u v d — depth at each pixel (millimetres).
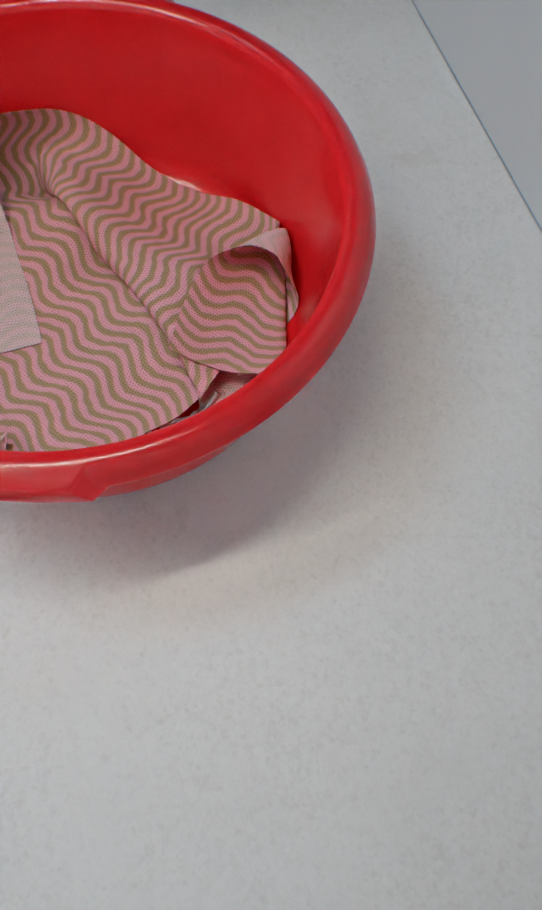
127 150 632
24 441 527
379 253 627
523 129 626
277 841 452
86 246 594
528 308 607
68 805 457
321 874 445
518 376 582
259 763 469
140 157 642
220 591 511
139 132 624
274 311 580
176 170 642
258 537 527
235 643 497
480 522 534
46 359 557
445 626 504
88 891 439
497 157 671
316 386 575
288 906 438
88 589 510
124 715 478
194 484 542
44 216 593
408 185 656
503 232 638
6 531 525
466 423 565
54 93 593
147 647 495
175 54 560
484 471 550
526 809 461
